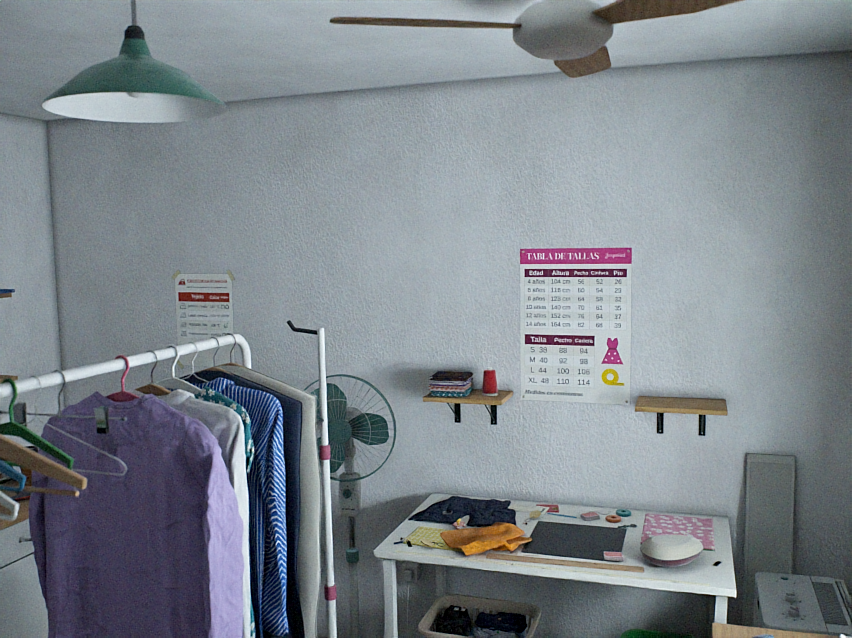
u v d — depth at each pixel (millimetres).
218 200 3451
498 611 3085
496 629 2937
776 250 2744
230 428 1742
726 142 2761
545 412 3074
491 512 2986
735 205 2773
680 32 2358
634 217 2890
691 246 2836
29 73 2694
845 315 2693
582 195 2943
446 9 2091
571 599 3117
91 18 2073
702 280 2836
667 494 2954
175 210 3528
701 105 2775
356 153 3218
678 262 2856
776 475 2794
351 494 3073
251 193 3394
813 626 2239
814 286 2716
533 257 3026
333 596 2436
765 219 2746
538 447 3098
